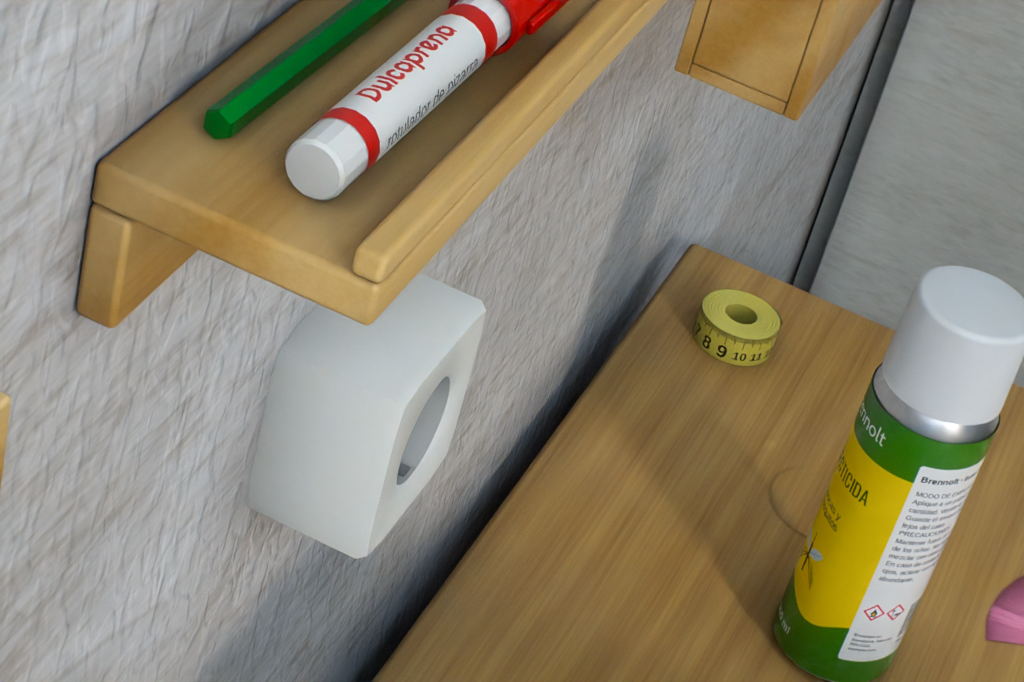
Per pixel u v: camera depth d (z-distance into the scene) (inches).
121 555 26.62
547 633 42.00
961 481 39.73
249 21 23.37
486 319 39.42
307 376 29.07
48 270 21.25
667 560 44.32
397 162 22.25
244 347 27.72
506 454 46.24
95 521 25.31
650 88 44.33
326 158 21.13
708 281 52.11
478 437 42.96
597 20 24.72
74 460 23.93
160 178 21.17
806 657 42.31
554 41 24.80
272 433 29.68
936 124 77.62
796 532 45.83
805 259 83.05
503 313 40.48
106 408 24.19
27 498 23.11
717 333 49.57
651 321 50.40
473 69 23.31
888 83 77.59
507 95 23.08
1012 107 76.19
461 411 40.63
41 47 19.13
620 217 47.03
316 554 35.23
